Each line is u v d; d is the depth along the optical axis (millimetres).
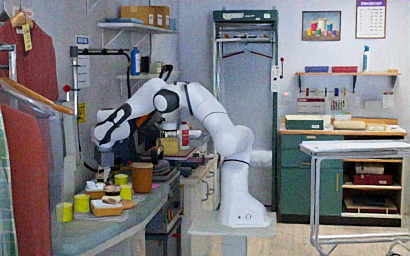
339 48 5939
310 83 6021
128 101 2697
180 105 2558
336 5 5899
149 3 4821
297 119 5942
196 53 6171
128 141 3914
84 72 3444
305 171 5579
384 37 5846
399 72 5874
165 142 3652
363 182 5586
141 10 4046
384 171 5724
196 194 3791
